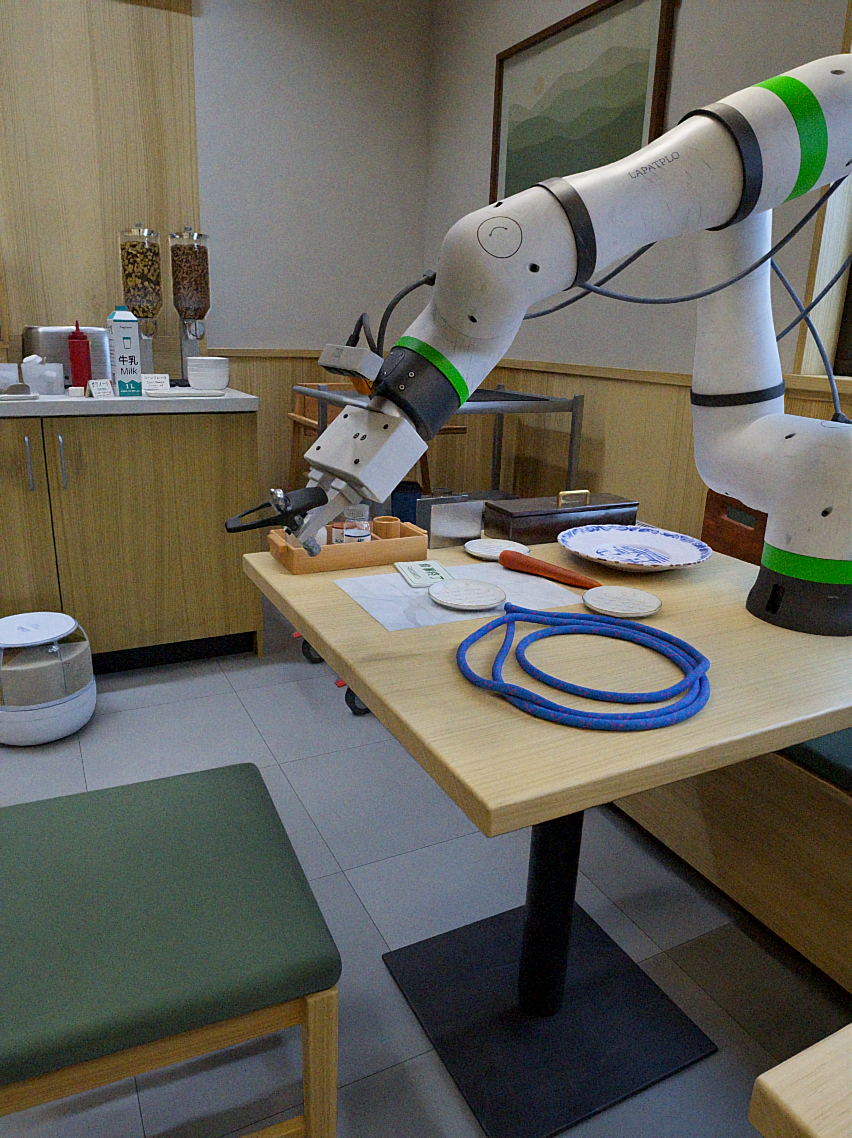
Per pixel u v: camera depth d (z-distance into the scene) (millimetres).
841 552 937
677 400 2033
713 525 1600
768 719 744
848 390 1573
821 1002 1300
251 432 2370
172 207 2726
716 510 1588
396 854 1650
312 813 1781
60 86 2481
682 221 790
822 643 935
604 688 800
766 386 1056
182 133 2676
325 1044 834
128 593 2337
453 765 650
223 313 2903
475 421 2957
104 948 807
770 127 761
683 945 1420
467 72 2751
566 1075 1146
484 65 2652
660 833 1618
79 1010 732
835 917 1257
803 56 1608
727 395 1062
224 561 2444
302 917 861
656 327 2073
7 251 2543
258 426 3078
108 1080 759
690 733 714
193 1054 791
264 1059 1173
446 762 656
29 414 2067
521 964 1252
